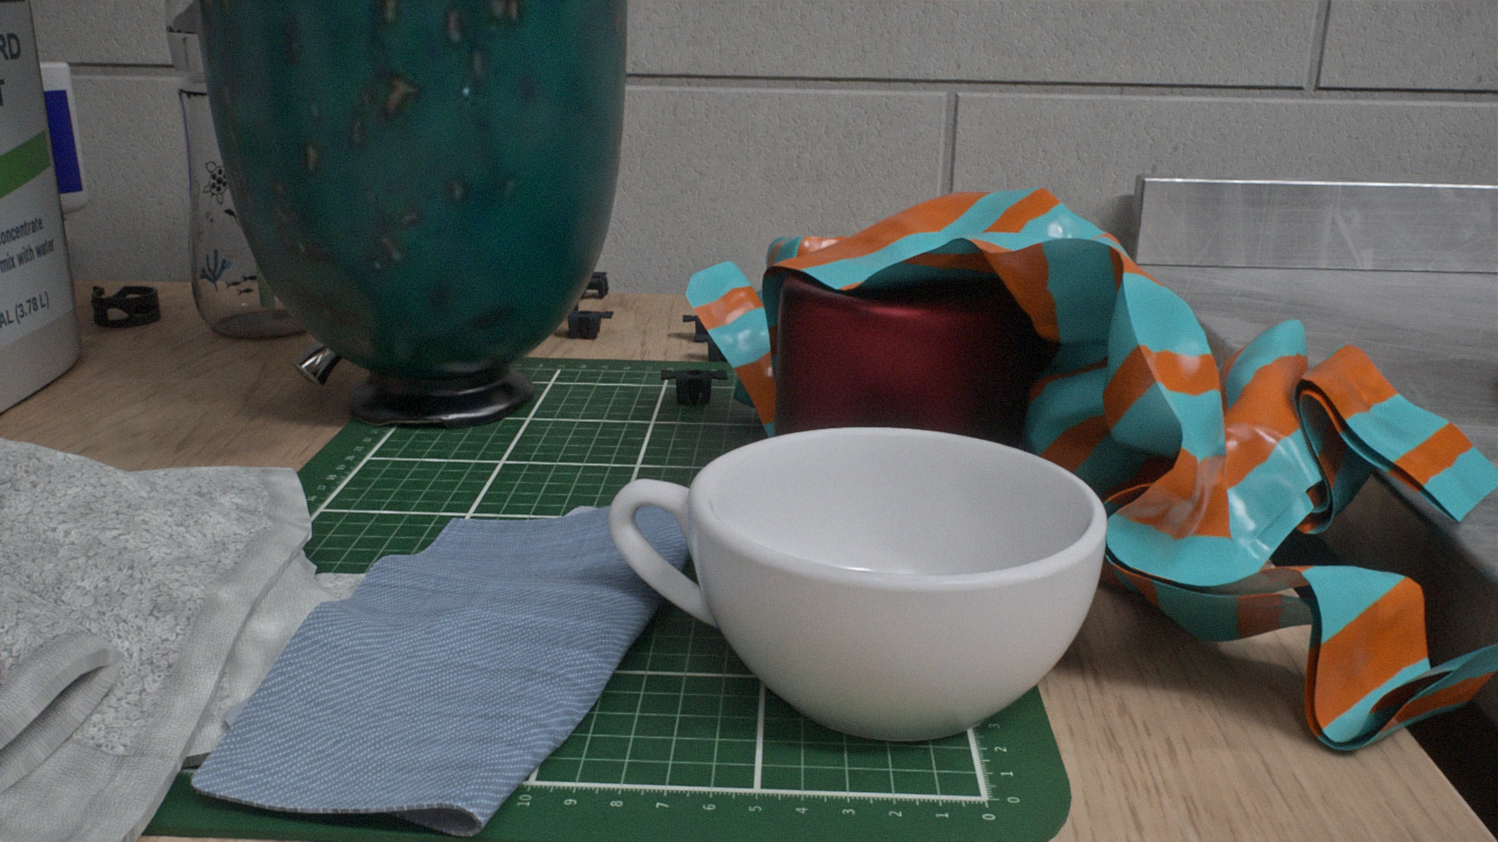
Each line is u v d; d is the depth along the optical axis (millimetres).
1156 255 749
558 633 323
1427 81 739
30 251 542
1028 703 324
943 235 436
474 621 327
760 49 747
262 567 329
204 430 515
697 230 782
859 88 752
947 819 279
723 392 565
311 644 310
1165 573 356
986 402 393
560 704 299
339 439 500
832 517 363
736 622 295
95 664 280
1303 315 642
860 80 750
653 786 288
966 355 384
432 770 275
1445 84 740
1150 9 732
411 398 515
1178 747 311
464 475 466
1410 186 731
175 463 480
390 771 278
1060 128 755
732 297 484
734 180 771
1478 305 669
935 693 283
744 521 345
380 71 428
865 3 737
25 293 538
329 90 431
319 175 444
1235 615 343
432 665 311
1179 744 312
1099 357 383
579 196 482
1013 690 293
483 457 484
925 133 759
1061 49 741
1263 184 734
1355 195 734
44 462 334
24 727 269
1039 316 371
